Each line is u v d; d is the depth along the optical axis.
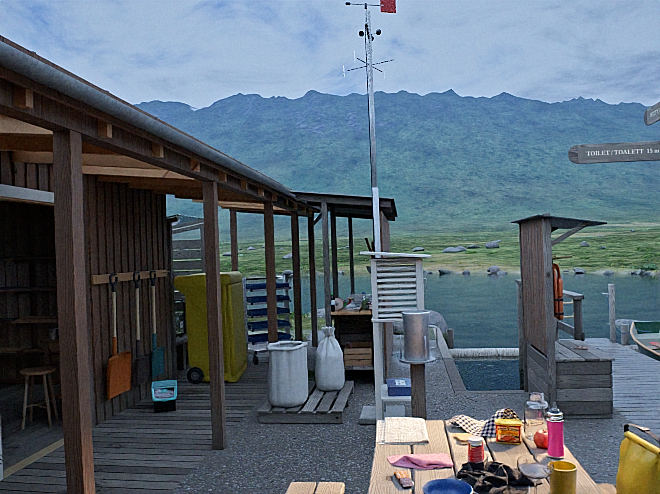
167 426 4.983
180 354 7.493
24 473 3.907
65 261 2.458
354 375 6.845
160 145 3.271
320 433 4.673
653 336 8.497
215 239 4.343
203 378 6.687
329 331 5.752
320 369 5.615
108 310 5.365
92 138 2.659
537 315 5.107
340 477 3.729
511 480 1.776
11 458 4.217
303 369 5.151
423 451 2.116
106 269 5.369
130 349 5.789
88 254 5.076
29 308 6.826
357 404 5.530
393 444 2.204
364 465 3.927
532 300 5.294
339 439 4.503
